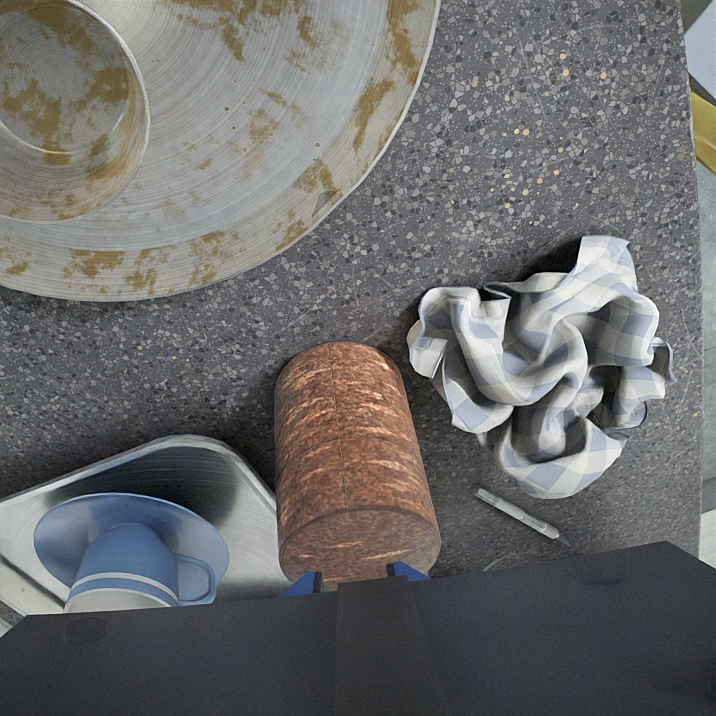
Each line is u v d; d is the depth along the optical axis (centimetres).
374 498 28.4
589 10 27.0
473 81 28.7
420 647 7.0
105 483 42.3
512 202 32.7
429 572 52.6
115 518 43.3
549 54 28.1
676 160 31.9
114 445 40.4
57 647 8.2
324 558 29.5
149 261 31.8
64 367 36.3
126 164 25.7
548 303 33.1
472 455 44.1
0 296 33.0
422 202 32.2
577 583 8.6
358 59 27.4
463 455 44.0
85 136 27.8
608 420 40.2
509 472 38.0
